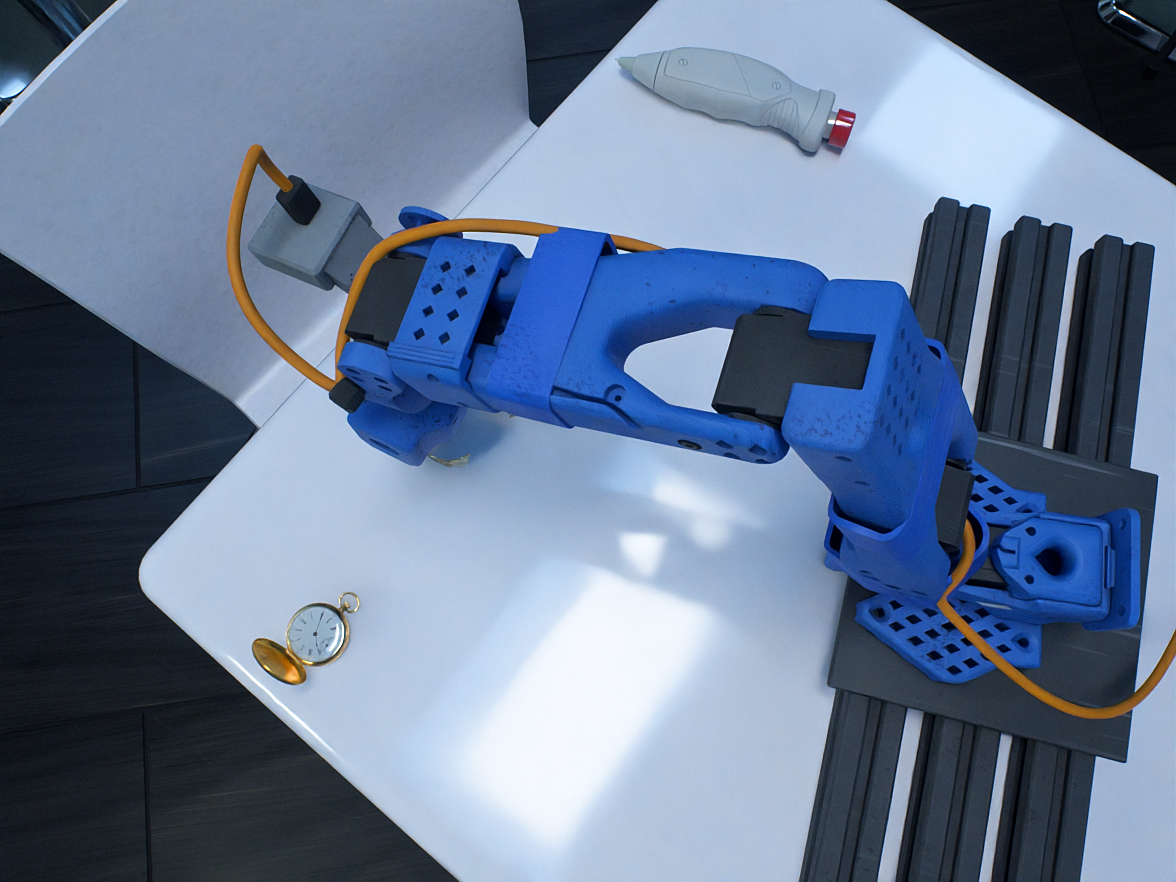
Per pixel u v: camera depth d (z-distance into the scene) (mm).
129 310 669
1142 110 1436
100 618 1245
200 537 502
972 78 574
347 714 478
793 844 460
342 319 327
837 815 436
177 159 646
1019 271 507
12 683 1223
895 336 239
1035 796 437
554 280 293
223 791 1187
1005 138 563
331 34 682
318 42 679
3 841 1172
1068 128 564
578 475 510
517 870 458
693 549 499
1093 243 544
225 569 498
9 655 1232
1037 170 557
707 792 467
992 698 443
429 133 823
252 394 870
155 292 682
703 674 482
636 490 508
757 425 255
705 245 545
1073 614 389
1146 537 463
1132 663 447
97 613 1246
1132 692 443
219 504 507
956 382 303
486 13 759
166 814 1180
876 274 540
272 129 693
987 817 435
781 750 472
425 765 471
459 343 288
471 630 489
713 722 476
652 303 280
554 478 510
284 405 525
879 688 445
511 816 465
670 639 487
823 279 269
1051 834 437
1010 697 443
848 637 451
